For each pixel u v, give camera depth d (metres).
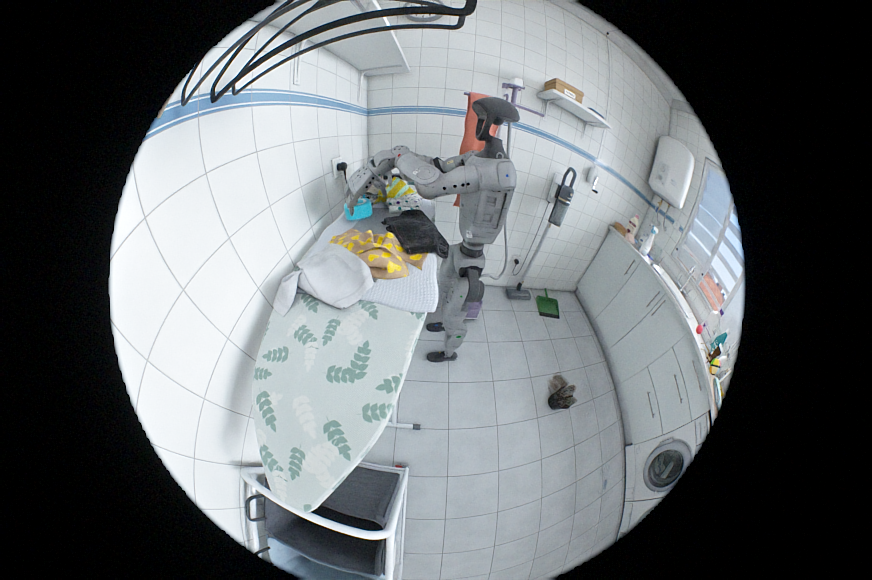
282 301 0.310
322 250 0.447
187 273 0.116
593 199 0.931
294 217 0.430
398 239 0.472
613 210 0.934
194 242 0.125
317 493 0.095
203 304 0.155
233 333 0.231
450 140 0.843
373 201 0.734
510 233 1.265
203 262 0.153
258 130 0.186
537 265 1.458
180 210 0.076
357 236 0.477
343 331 0.287
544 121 0.649
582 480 0.379
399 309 0.330
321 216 0.581
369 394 0.218
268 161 0.263
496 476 0.578
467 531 0.307
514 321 1.376
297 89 0.217
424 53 0.430
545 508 0.319
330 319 0.302
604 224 1.050
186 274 0.113
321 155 0.478
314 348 0.257
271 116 0.198
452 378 1.046
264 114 0.174
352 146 0.684
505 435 0.764
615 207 0.909
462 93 0.621
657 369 0.430
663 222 0.569
